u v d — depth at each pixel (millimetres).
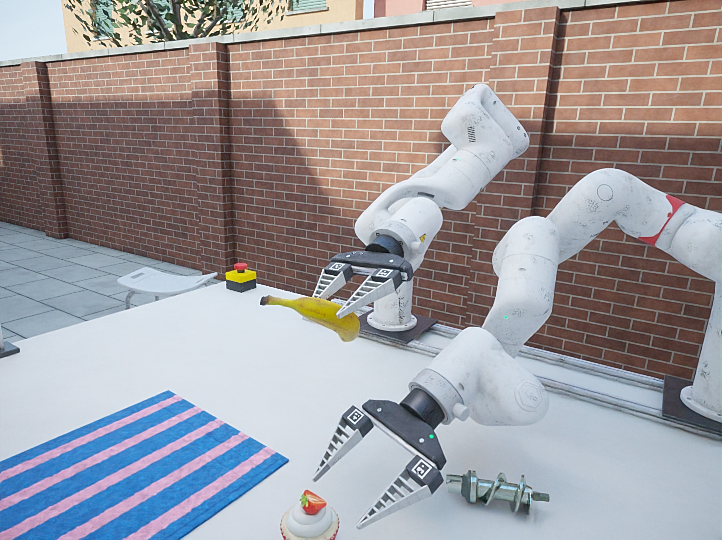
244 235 4413
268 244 4276
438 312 3512
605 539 594
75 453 712
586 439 797
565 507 645
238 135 4190
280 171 4024
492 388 637
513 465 726
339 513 621
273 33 3730
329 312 626
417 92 3242
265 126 4008
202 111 4209
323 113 3676
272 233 4222
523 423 630
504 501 652
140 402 852
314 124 3742
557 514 632
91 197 5632
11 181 6606
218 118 4124
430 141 3267
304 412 846
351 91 3508
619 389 966
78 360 1008
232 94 4127
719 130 2436
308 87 3699
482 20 2926
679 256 759
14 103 6117
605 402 899
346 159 3654
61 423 790
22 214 6640
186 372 973
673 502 661
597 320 2940
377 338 1155
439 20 3034
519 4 2773
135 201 5191
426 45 3142
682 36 2435
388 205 868
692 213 770
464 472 707
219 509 616
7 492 631
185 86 4411
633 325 2839
